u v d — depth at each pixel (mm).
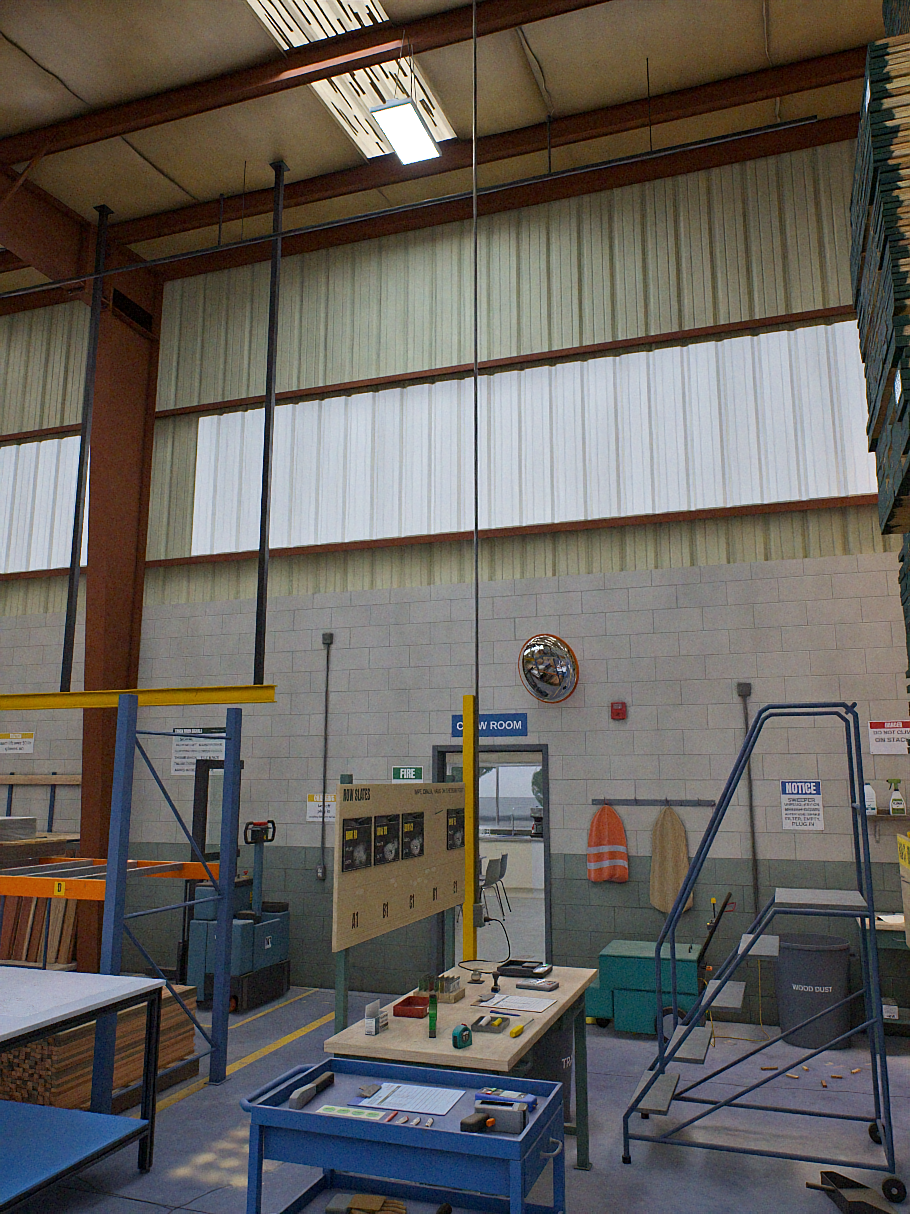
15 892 5098
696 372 8200
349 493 9169
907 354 3060
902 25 3919
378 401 9260
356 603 8731
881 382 3491
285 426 9554
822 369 7837
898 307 3172
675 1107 5219
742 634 7512
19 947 9082
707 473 8005
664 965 6551
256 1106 2685
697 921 7238
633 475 8223
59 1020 3863
